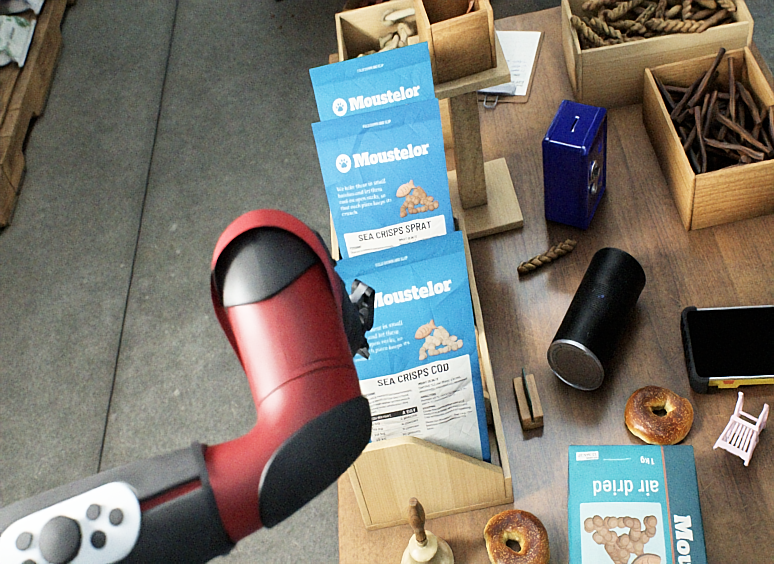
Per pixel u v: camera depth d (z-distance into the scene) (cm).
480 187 172.0
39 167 332.1
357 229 135.3
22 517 64.2
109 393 259.5
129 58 367.4
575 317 144.5
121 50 372.2
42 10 375.3
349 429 66.2
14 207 318.5
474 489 133.6
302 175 304.2
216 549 65.4
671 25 177.8
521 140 187.5
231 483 64.1
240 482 64.2
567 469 139.1
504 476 132.7
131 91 352.5
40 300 288.3
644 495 124.1
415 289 113.1
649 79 174.5
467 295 114.0
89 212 311.3
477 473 130.9
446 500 134.8
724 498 131.9
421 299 113.6
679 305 154.6
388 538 137.0
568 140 158.1
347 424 66.1
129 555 63.1
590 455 129.5
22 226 312.8
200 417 248.7
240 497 64.2
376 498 132.5
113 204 311.7
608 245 165.7
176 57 362.0
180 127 332.6
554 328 156.1
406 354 116.8
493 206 174.4
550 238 169.2
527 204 175.7
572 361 144.0
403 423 124.6
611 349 143.6
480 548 133.5
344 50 204.1
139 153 327.1
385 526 137.9
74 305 284.3
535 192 177.4
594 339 141.6
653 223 167.2
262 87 339.3
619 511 123.3
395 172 131.3
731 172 156.0
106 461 244.9
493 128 191.3
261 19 368.7
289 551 219.0
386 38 207.7
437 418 124.7
